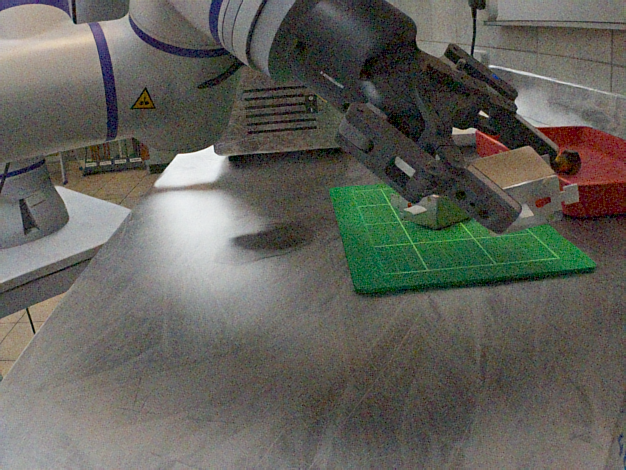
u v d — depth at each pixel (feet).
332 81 1.020
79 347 1.019
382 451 0.723
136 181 13.841
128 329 1.080
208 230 1.601
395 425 0.772
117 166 14.906
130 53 1.256
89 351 1.004
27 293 2.352
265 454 0.732
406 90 1.001
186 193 1.991
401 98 0.982
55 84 1.171
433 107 0.965
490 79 1.143
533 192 0.951
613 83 2.210
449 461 0.692
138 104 1.305
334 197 1.787
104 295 1.232
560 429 0.722
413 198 0.928
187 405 0.843
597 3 2.040
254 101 2.264
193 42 1.223
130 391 0.881
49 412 0.826
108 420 0.809
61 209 2.903
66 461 0.718
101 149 15.810
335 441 0.749
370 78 1.005
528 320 1.012
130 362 0.965
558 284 1.138
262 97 2.259
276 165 2.296
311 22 0.993
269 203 1.807
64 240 2.683
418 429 0.759
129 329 1.079
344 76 0.999
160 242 1.534
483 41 3.822
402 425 0.771
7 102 1.121
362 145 0.932
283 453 0.732
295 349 0.982
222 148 2.332
